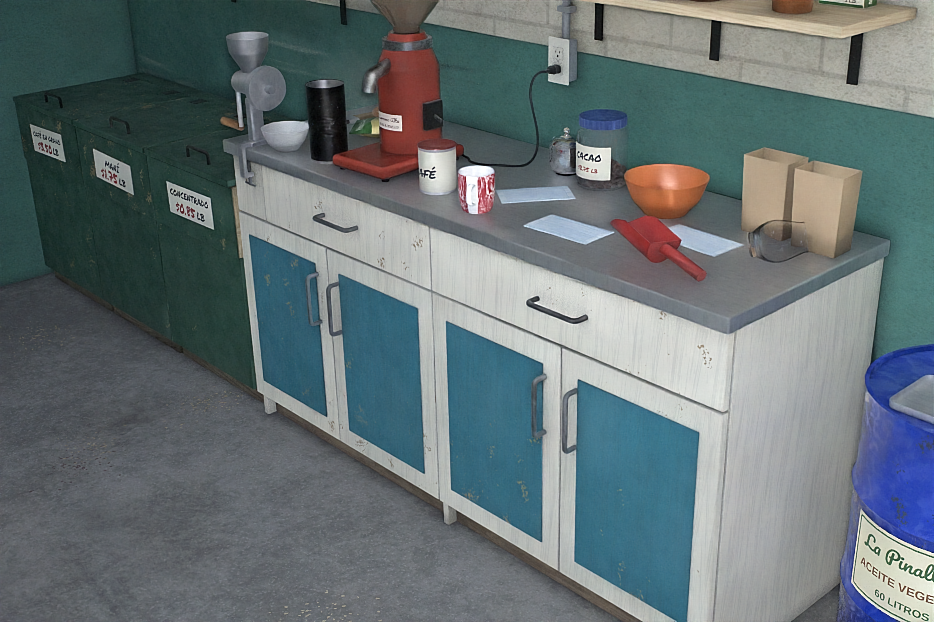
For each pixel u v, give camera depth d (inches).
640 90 113.90
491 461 112.06
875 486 86.21
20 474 133.36
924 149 94.20
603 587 105.39
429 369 115.49
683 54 108.91
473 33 128.86
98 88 178.08
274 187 126.99
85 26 181.36
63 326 170.04
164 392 150.79
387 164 115.53
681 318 89.28
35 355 161.46
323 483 130.35
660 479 95.77
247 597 112.27
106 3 182.58
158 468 133.93
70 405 148.11
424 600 111.32
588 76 118.31
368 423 126.42
